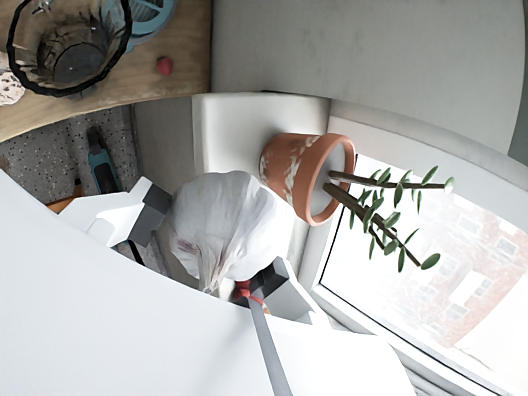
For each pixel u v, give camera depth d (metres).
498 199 0.155
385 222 0.176
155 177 0.798
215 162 0.215
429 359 0.284
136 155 0.961
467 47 0.078
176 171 0.575
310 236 0.440
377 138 0.273
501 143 0.084
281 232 0.366
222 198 0.074
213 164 0.214
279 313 0.090
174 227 0.076
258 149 0.249
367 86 0.156
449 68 0.097
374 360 0.061
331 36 0.159
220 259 0.067
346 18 0.140
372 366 0.057
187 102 0.407
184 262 0.078
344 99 0.177
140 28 0.188
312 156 0.194
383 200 0.190
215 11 0.255
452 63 0.094
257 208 0.076
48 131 0.618
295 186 0.205
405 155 0.248
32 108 0.152
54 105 0.173
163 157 0.636
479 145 0.164
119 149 0.907
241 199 0.075
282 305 0.090
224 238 0.070
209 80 0.316
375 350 0.068
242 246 0.072
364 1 0.120
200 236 0.069
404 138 0.242
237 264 0.074
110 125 0.827
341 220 0.403
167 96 0.282
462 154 0.186
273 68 0.224
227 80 0.291
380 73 0.142
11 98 0.118
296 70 0.203
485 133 0.092
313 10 0.158
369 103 0.160
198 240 0.068
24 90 0.132
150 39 0.222
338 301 0.454
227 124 0.205
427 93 0.119
